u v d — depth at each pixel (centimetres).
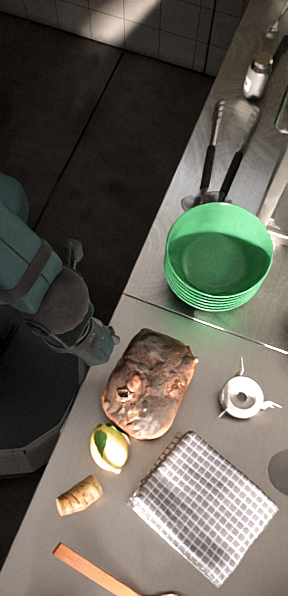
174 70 222.3
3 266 48.5
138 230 197.3
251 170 106.0
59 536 83.5
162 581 81.3
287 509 84.7
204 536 77.2
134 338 85.8
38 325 55.2
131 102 217.0
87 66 223.3
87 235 196.7
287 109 110.9
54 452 87.8
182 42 211.4
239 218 89.2
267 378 91.7
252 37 117.5
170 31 208.9
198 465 81.0
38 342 155.9
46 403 149.7
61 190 203.3
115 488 85.8
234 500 78.6
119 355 93.3
